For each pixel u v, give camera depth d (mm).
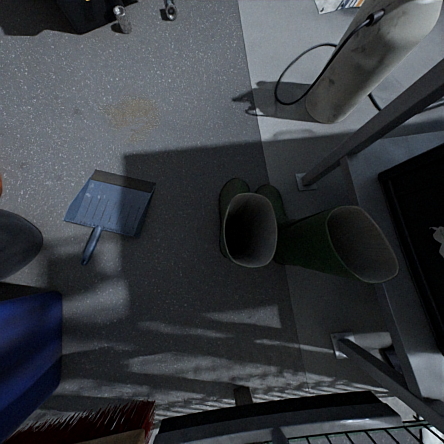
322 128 725
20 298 488
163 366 561
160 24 812
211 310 593
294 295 604
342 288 610
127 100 740
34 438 369
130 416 382
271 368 564
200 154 698
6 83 742
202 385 553
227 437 328
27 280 604
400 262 409
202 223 648
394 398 557
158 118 726
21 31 788
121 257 622
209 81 762
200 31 809
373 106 746
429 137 468
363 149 440
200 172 684
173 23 814
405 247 410
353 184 444
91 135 708
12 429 429
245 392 533
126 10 821
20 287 600
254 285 610
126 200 656
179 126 720
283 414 354
